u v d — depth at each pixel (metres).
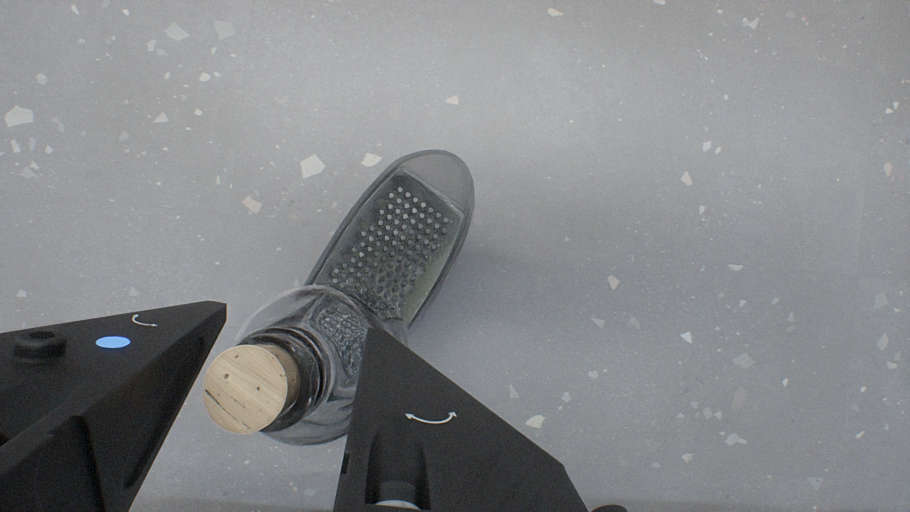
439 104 0.302
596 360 0.308
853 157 0.316
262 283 0.297
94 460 0.061
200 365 0.095
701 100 0.310
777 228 0.314
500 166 0.304
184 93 0.294
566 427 0.307
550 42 0.305
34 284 0.290
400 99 0.300
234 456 0.297
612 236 0.308
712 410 0.312
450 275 0.303
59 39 0.289
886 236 0.318
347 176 0.299
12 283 0.289
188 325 0.088
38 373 0.062
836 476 0.317
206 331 0.095
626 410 0.309
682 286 0.311
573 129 0.306
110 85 0.291
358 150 0.299
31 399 0.059
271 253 0.297
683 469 0.311
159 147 0.293
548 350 0.306
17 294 0.289
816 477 0.316
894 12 0.317
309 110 0.298
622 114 0.308
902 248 0.318
